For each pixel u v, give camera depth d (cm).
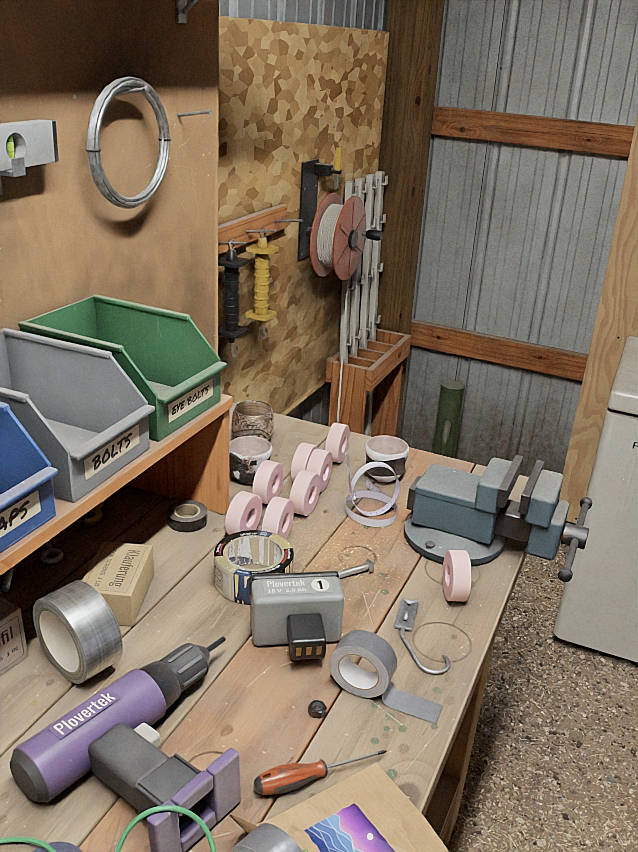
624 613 218.8
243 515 115.6
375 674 92.8
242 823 71.6
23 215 102.7
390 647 90.6
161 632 99.8
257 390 211.4
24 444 83.5
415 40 236.4
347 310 244.0
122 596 98.1
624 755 198.4
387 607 106.8
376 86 238.2
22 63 96.2
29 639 97.0
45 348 101.2
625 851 173.4
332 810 77.6
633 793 187.8
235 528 115.7
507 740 201.4
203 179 139.9
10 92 95.7
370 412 284.8
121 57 112.6
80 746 76.7
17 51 95.0
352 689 91.8
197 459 122.3
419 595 109.5
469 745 159.9
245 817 76.5
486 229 270.0
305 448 131.7
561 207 256.0
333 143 219.2
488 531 115.0
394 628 103.1
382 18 245.7
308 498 123.7
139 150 121.6
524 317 274.6
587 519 212.7
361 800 78.8
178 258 138.6
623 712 211.8
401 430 313.8
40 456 83.2
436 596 109.5
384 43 236.0
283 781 78.1
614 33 229.7
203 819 73.7
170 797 71.5
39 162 98.7
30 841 71.5
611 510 208.6
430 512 117.9
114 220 120.1
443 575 110.8
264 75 176.5
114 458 94.1
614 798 186.4
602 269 257.6
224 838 74.3
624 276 238.5
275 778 78.0
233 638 99.6
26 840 71.6
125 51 113.0
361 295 258.2
